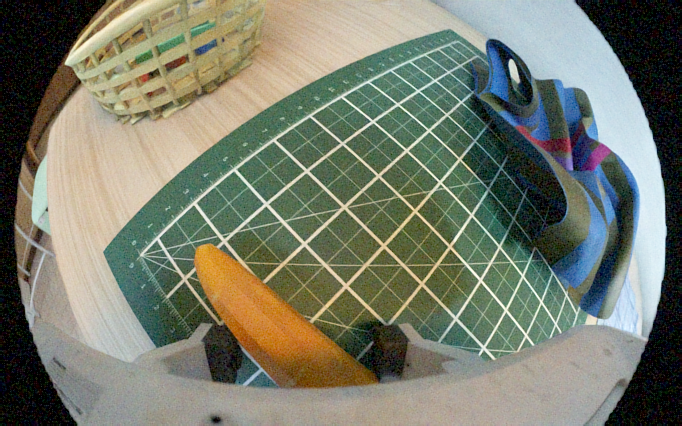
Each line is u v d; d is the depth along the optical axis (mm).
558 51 167
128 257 99
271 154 127
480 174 146
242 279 82
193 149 124
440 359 71
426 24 209
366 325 109
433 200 134
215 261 82
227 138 126
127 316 92
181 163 120
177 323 95
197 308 99
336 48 166
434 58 180
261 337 75
